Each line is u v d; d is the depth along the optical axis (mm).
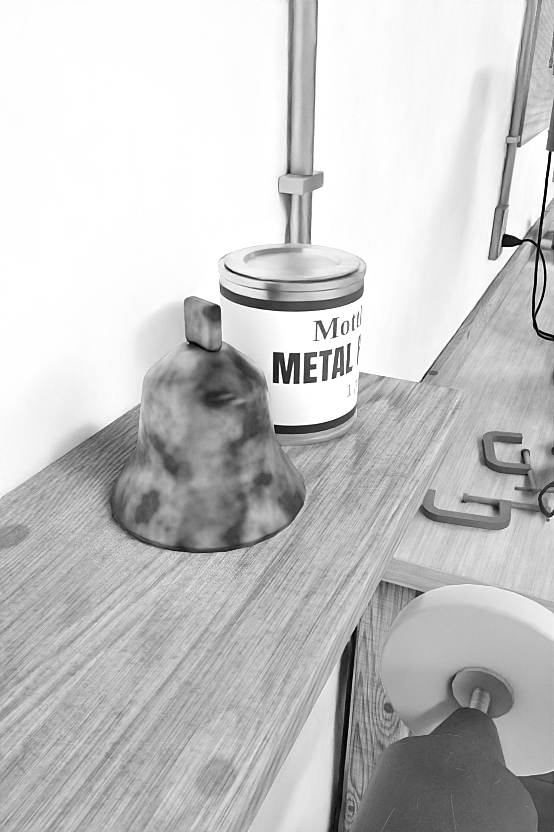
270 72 596
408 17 886
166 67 469
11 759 253
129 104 442
